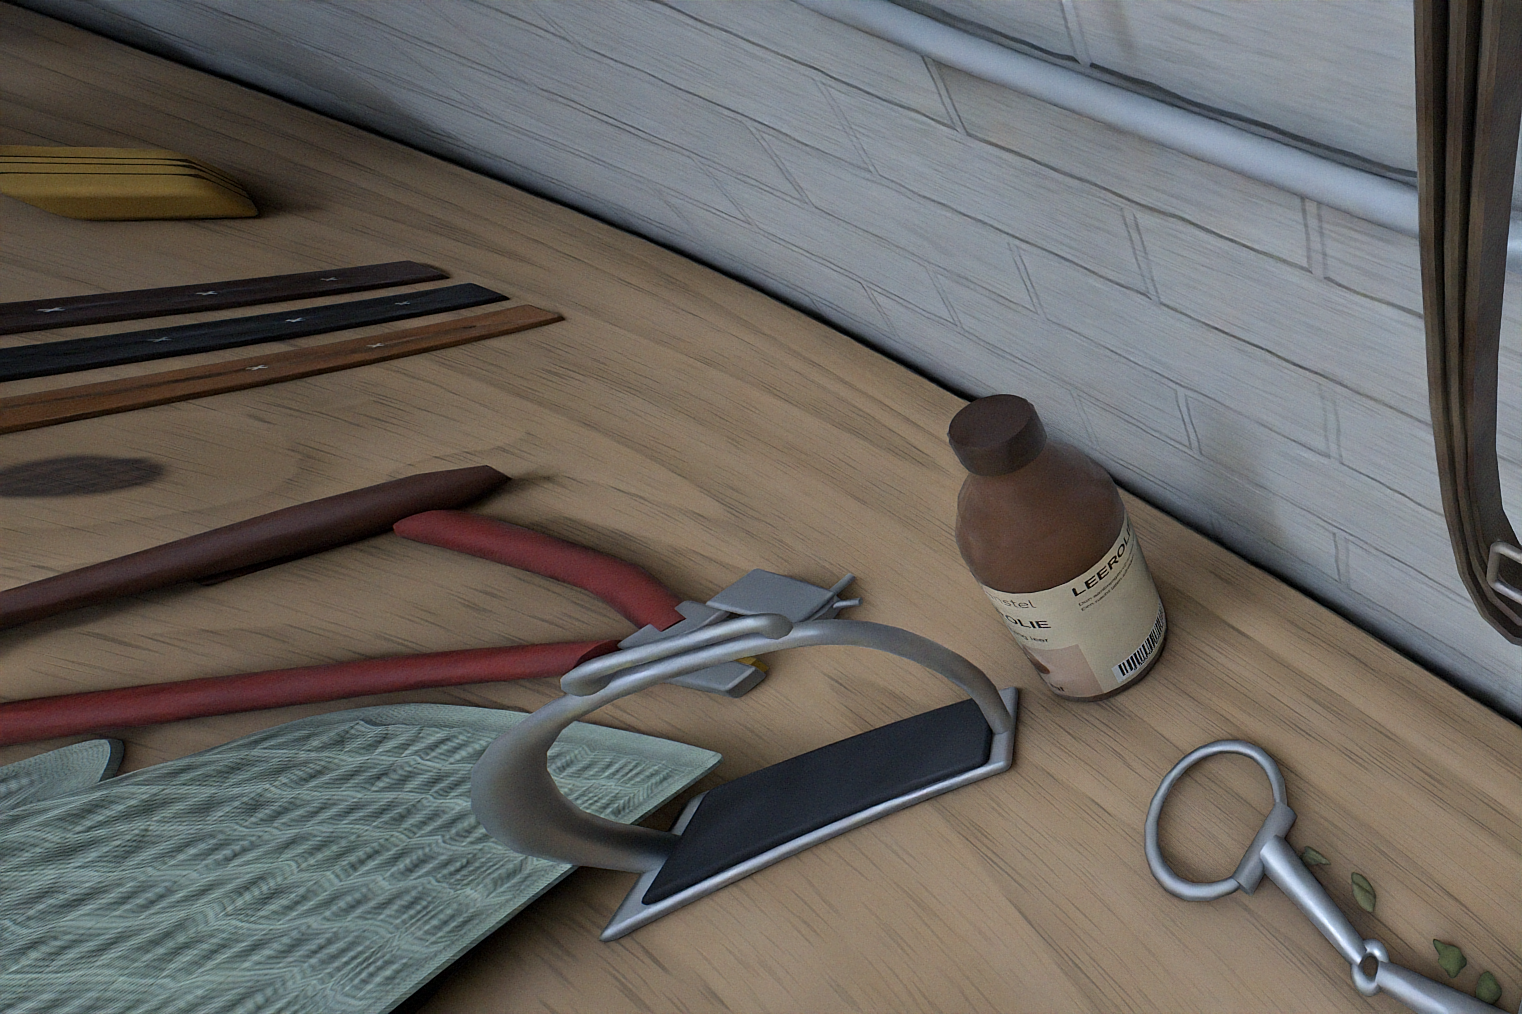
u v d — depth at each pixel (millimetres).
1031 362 555
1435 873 405
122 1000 437
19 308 694
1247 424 443
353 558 560
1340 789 431
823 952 400
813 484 582
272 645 529
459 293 718
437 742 481
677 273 752
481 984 417
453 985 419
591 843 398
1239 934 390
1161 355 449
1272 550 529
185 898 455
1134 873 407
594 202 814
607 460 603
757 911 414
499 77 688
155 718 499
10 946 455
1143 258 397
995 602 396
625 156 695
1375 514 426
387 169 833
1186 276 386
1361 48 253
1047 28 331
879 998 388
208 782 475
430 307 705
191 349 673
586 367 667
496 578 544
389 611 535
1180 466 528
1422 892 400
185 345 674
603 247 774
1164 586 519
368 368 666
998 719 437
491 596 536
